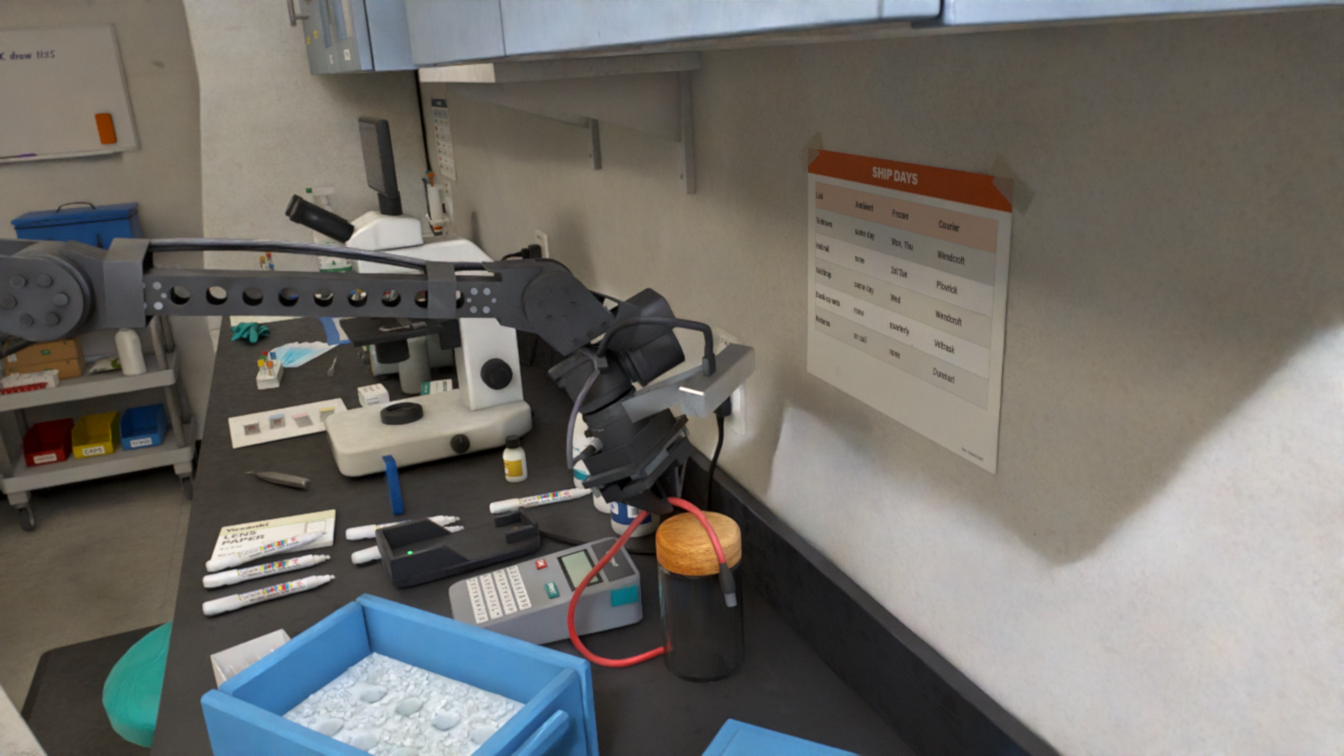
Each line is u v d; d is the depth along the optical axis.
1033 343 0.670
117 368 3.693
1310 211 0.474
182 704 0.990
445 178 2.908
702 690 0.962
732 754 0.789
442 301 0.848
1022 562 0.720
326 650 0.880
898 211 0.789
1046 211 0.638
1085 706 0.682
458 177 2.696
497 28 0.592
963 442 0.759
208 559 1.288
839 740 0.882
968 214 0.709
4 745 0.908
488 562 1.221
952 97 0.706
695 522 0.965
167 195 3.810
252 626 1.124
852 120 0.831
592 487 0.918
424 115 3.087
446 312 0.851
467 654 0.861
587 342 0.883
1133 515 0.612
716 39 0.361
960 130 0.704
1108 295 0.601
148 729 1.449
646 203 1.337
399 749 0.793
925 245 0.763
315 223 1.425
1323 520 0.494
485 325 1.581
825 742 0.880
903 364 0.819
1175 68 0.530
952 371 0.758
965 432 0.755
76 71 3.585
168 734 0.946
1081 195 0.607
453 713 0.833
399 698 0.856
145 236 3.822
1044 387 0.667
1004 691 0.767
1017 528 0.719
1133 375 0.593
